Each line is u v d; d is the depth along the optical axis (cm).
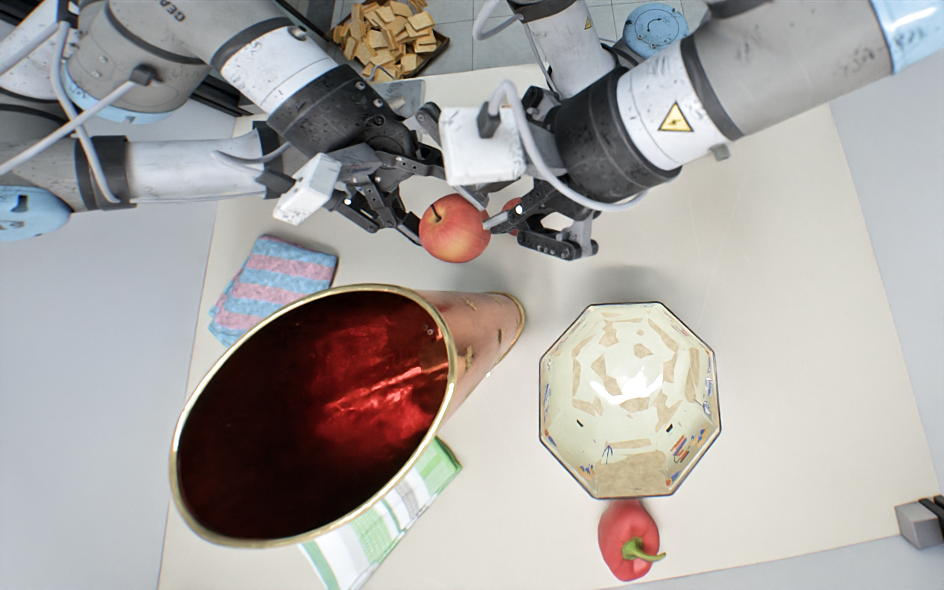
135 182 32.2
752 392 53.6
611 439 49.0
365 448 34.1
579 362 52.9
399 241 59.9
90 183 29.8
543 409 43.4
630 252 59.7
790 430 52.0
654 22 47.0
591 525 48.3
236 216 60.9
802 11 12.8
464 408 52.7
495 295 49.8
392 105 60.4
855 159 62.1
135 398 46.3
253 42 22.8
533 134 19.9
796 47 13.7
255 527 23.7
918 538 44.9
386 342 45.5
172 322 52.1
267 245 55.7
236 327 52.5
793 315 56.9
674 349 53.1
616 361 53.8
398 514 47.2
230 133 65.1
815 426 52.1
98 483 41.3
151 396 48.1
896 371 54.3
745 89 15.3
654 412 51.1
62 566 37.2
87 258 43.5
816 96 15.1
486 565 46.8
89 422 41.5
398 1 168.4
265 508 25.4
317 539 45.7
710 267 59.1
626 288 58.1
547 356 46.1
